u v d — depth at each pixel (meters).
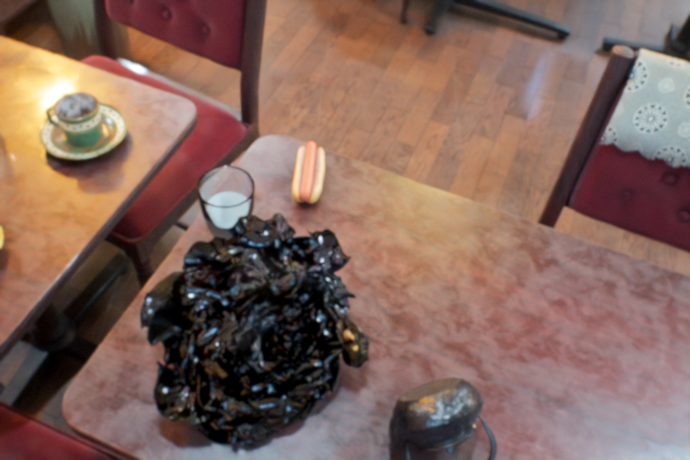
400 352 0.921
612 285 1.023
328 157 1.157
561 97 2.344
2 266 0.962
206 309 0.816
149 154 1.129
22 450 1.011
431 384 0.838
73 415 0.829
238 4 1.437
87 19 1.999
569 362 0.931
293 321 0.843
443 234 1.064
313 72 2.329
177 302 0.827
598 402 0.894
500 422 0.866
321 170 1.095
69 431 1.455
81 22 2.003
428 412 0.763
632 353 0.948
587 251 1.064
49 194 1.056
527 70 2.431
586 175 1.279
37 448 1.015
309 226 1.054
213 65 2.313
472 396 0.781
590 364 0.931
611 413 0.886
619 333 0.968
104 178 1.086
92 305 1.615
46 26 2.384
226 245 0.888
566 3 2.750
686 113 1.134
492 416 0.870
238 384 0.821
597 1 2.778
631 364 0.936
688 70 1.123
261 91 2.242
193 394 0.804
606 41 2.521
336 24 2.528
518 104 2.300
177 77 2.256
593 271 1.038
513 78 2.394
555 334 0.959
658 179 1.222
